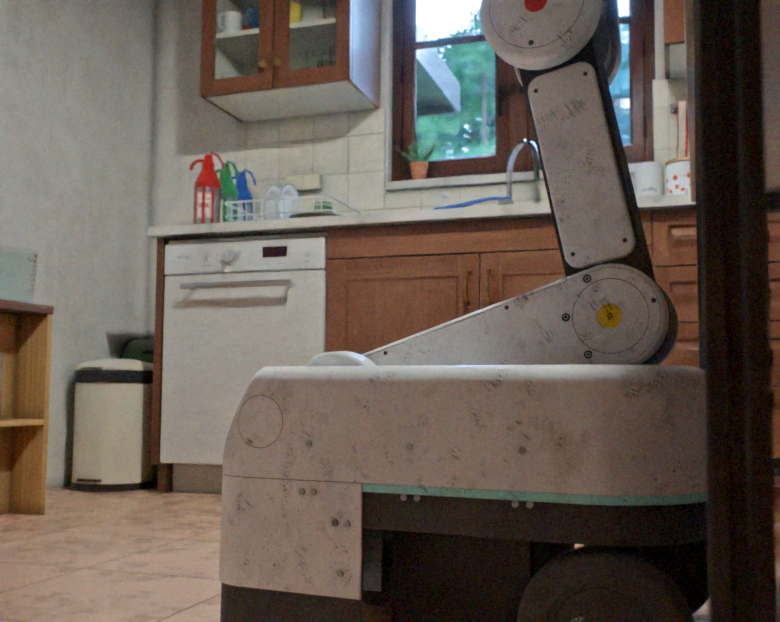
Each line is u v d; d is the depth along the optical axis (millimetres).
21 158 2934
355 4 3115
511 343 1107
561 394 916
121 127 3472
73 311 3174
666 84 3026
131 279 3518
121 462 2967
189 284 2834
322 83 3099
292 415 1041
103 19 3374
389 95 3377
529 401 929
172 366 2899
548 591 918
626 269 1061
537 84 1161
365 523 995
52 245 3073
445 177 3313
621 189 1108
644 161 3086
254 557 1044
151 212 3655
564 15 1099
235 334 2835
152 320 3612
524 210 2527
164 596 1458
